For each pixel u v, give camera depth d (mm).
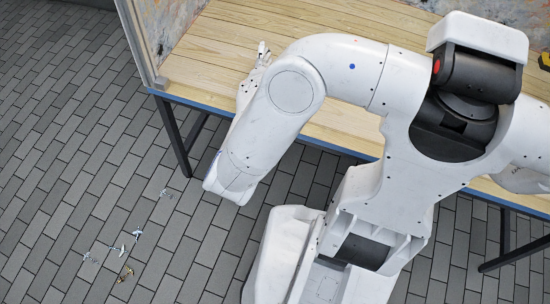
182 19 1221
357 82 433
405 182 532
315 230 1143
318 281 1173
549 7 1153
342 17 1364
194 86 1137
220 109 1093
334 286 1164
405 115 434
